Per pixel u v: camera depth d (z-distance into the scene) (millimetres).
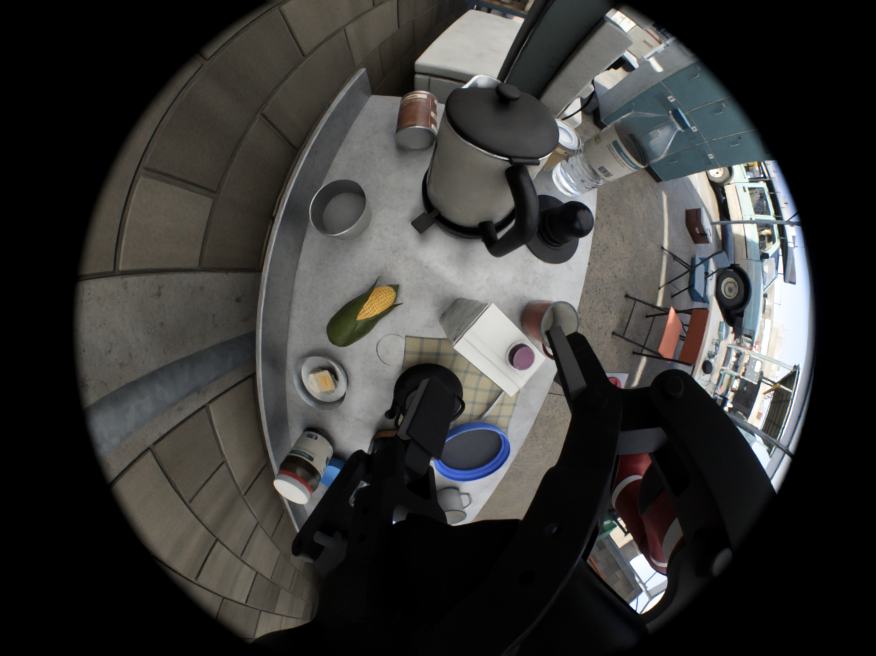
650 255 1384
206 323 257
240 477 338
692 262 1473
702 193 1319
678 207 1319
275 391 331
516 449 468
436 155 196
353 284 355
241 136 159
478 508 513
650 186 1238
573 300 405
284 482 238
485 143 134
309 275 341
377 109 279
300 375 368
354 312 308
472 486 483
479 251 367
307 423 398
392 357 388
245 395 419
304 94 223
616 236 1309
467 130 130
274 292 282
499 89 101
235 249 300
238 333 375
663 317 1549
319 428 403
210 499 180
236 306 351
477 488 487
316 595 573
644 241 1348
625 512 210
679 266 1468
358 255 346
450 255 363
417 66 286
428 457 79
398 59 411
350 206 314
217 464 255
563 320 368
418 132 260
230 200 228
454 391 351
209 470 218
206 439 238
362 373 388
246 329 407
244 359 293
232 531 202
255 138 196
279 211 232
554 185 351
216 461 254
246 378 427
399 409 353
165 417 124
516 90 100
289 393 380
